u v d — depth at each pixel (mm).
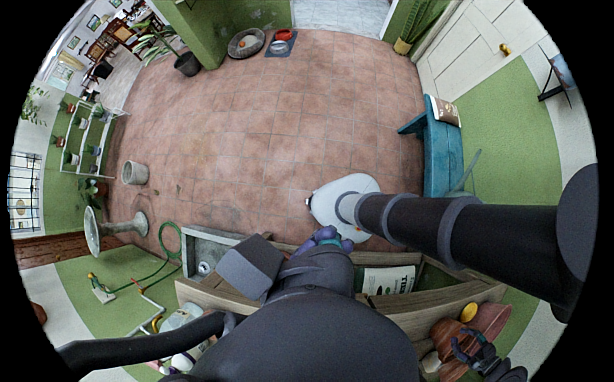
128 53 1331
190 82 1212
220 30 939
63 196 537
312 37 1185
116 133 1247
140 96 1243
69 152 516
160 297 699
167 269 1061
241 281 55
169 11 378
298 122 1168
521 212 67
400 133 1133
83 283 317
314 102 1168
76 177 746
